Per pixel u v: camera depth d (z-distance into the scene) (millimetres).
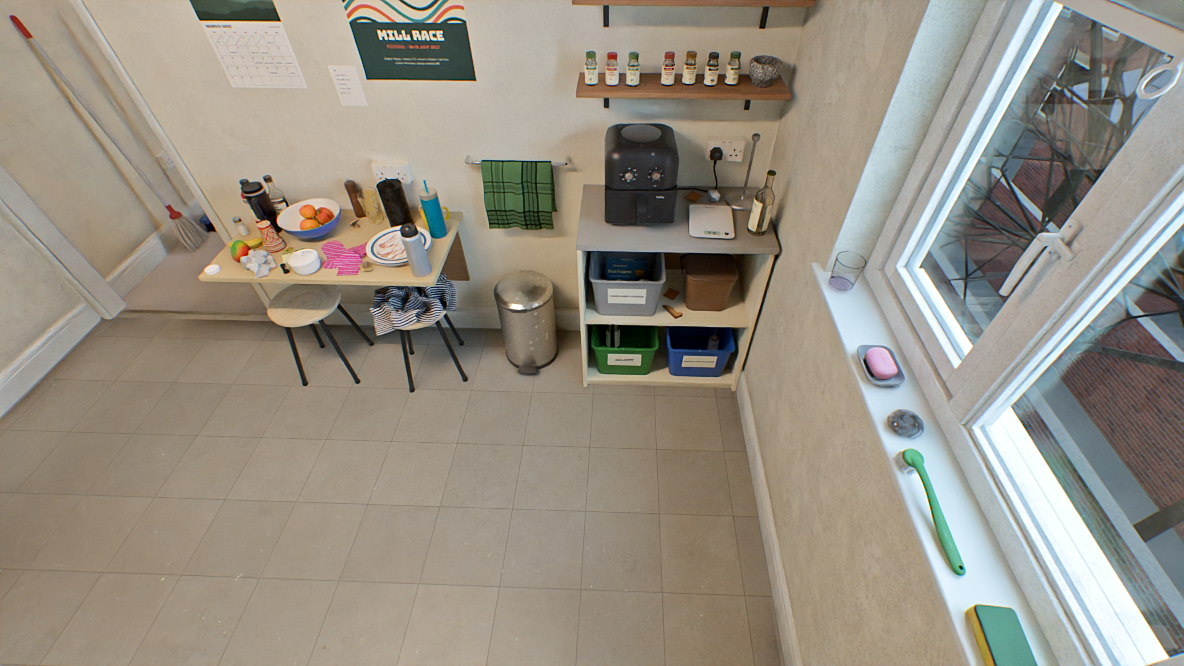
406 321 2261
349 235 2227
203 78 1973
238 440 2376
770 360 2055
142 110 2056
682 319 2280
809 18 1711
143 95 2028
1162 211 698
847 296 1455
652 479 2237
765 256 2035
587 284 2415
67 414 2477
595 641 1804
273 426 2429
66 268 2690
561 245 2478
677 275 2493
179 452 2332
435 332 2862
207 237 3456
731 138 2053
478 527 2089
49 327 2682
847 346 1320
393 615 1862
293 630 1828
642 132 1892
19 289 2544
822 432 1521
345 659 1766
